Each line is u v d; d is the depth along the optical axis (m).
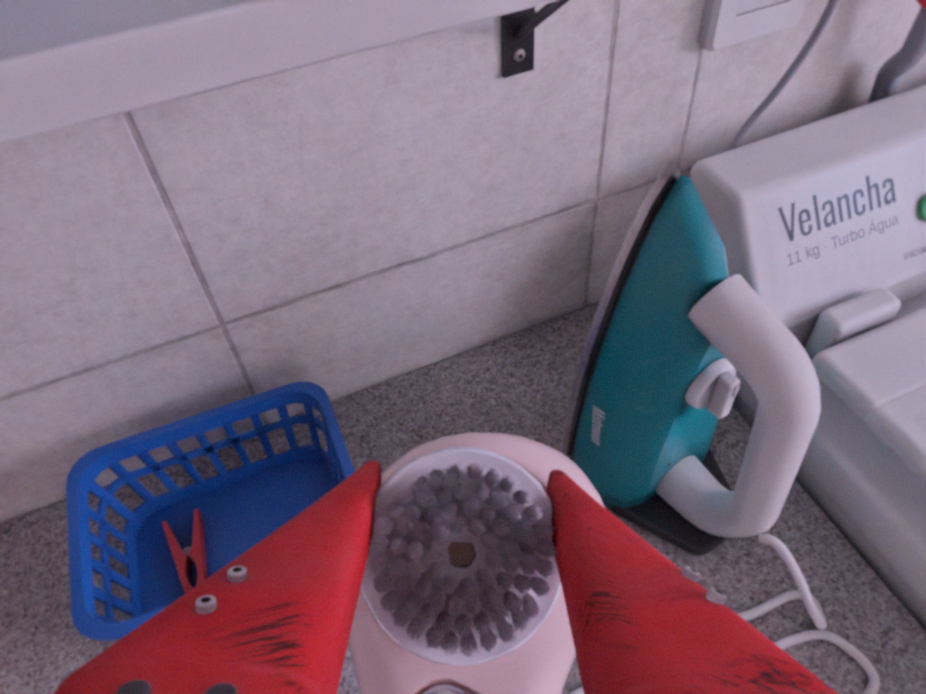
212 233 0.461
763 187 0.517
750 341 0.379
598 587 0.135
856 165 0.534
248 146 0.431
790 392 0.374
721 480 0.539
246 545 0.533
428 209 0.520
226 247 0.473
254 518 0.546
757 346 0.377
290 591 0.127
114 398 0.521
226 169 0.435
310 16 0.174
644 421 0.459
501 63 0.463
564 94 0.500
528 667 0.181
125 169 0.410
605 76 0.504
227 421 0.528
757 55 0.549
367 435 0.594
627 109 0.533
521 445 0.194
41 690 0.478
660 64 0.516
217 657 0.109
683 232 0.386
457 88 0.462
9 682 0.482
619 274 0.418
